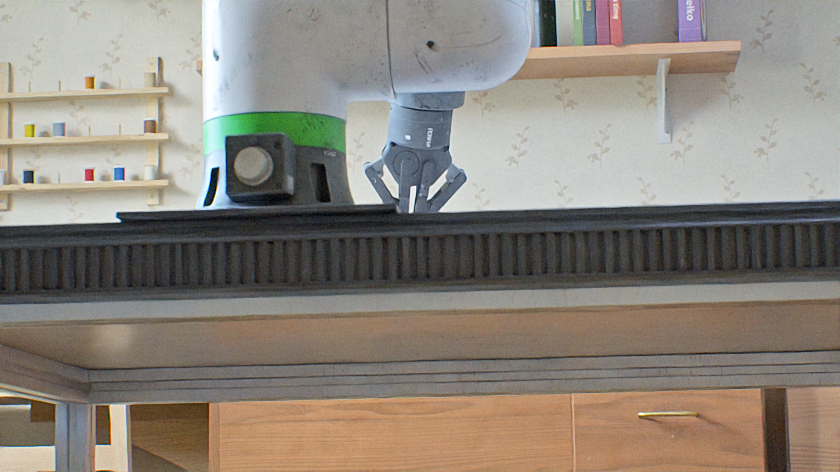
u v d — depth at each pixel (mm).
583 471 3552
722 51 3955
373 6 1970
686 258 1837
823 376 3047
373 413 3611
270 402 3627
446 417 3600
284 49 1973
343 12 1971
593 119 4147
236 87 1974
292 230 1908
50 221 4201
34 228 1927
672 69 4102
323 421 3615
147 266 1870
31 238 1926
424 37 1974
